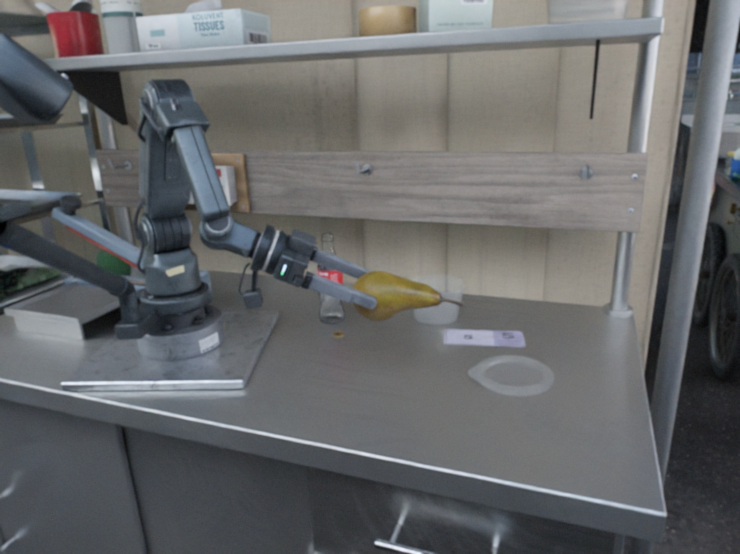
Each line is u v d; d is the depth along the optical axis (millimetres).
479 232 1297
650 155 1135
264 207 1266
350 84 1258
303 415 793
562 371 887
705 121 1007
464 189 1094
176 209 903
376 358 952
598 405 791
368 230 1374
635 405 788
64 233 1708
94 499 1037
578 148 1178
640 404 790
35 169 1534
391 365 926
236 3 1275
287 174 1219
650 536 604
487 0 880
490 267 1309
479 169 1072
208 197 731
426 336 1028
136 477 995
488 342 993
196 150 740
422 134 1257
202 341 945
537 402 804
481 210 1095
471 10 880
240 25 994
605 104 1130
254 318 1096
